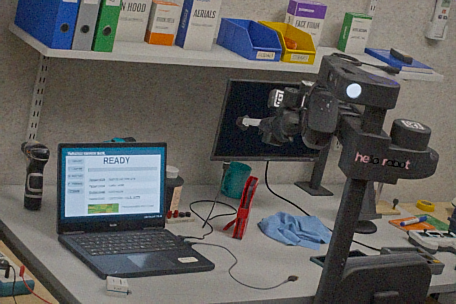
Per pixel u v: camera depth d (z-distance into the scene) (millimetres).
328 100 2533
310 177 3837
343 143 2641
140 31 3128
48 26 2872
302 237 3333
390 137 2428
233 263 3058
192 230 3218
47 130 3245
